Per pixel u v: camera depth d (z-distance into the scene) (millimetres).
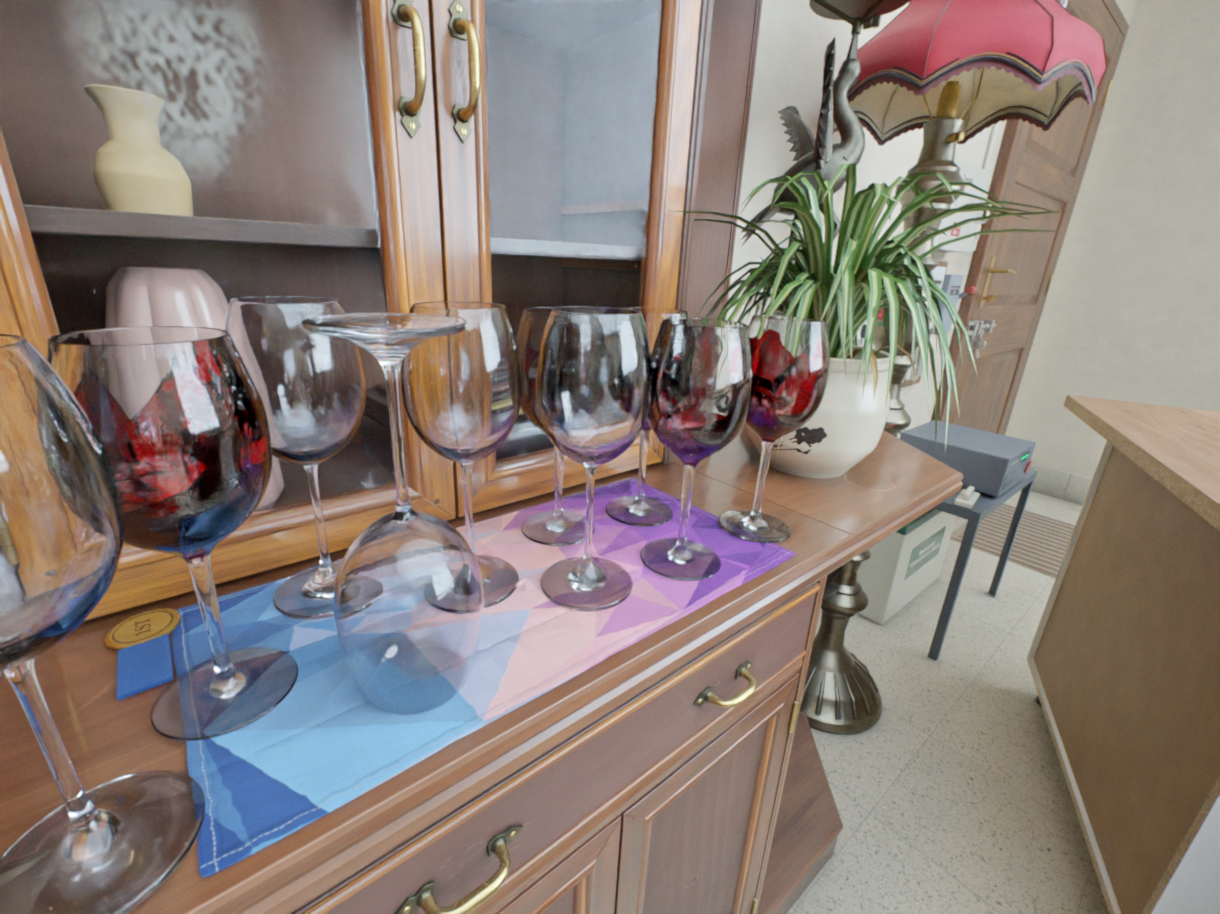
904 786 1238
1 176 314
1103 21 2086
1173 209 2423
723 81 977
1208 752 786
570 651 393
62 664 362
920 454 864
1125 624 1076
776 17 1030
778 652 627
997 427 2783
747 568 512
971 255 1994
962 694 1519
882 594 1776
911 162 1516
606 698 373
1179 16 2310
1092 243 2646
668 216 648
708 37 610
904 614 1865
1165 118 2393
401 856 337
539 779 407
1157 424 1073
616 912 550
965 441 1674
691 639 424
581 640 404
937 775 1269
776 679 650
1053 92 1058
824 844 1016
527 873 434
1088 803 1071
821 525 607
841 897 1013
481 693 351
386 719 329
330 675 361
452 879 376
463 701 345
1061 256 2742
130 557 403
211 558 438
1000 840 1128
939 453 1667
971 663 1642
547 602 447
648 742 495
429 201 468
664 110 602
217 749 304
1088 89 900
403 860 340
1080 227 2668
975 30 847
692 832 634
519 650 391
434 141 457
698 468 762
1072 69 865
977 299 2056
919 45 883
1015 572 2164
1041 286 2578
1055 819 1177
